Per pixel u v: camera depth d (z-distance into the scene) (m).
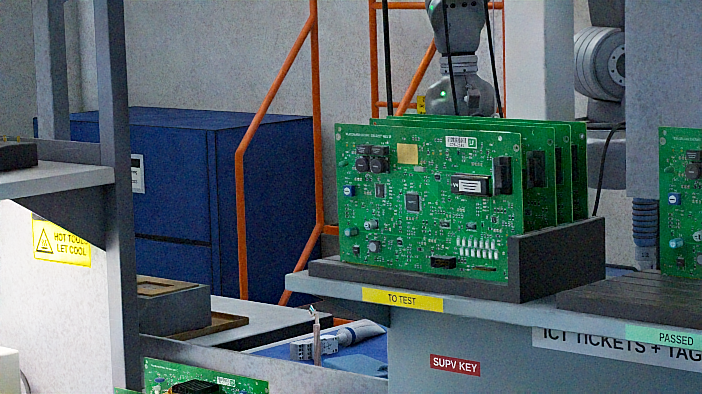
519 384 1.604
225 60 6.316
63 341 2.545
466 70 2.730
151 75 6.591
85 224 2.399
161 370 2.307
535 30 1.878
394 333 1.699
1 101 6.590
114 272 2.423
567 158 1.484
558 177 1.488
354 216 1.553
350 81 5.928
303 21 6.037
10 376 2.488
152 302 3.096
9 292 2.616
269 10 6.139
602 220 1.515
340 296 1.548
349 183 1.552
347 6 5.894
